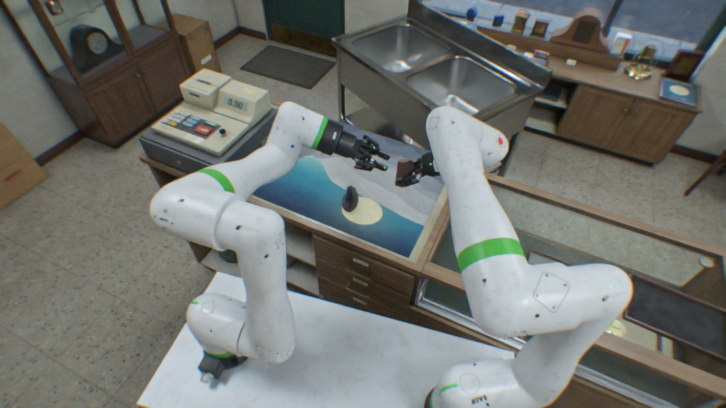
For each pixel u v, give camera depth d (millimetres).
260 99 1731
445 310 1602
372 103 2702
